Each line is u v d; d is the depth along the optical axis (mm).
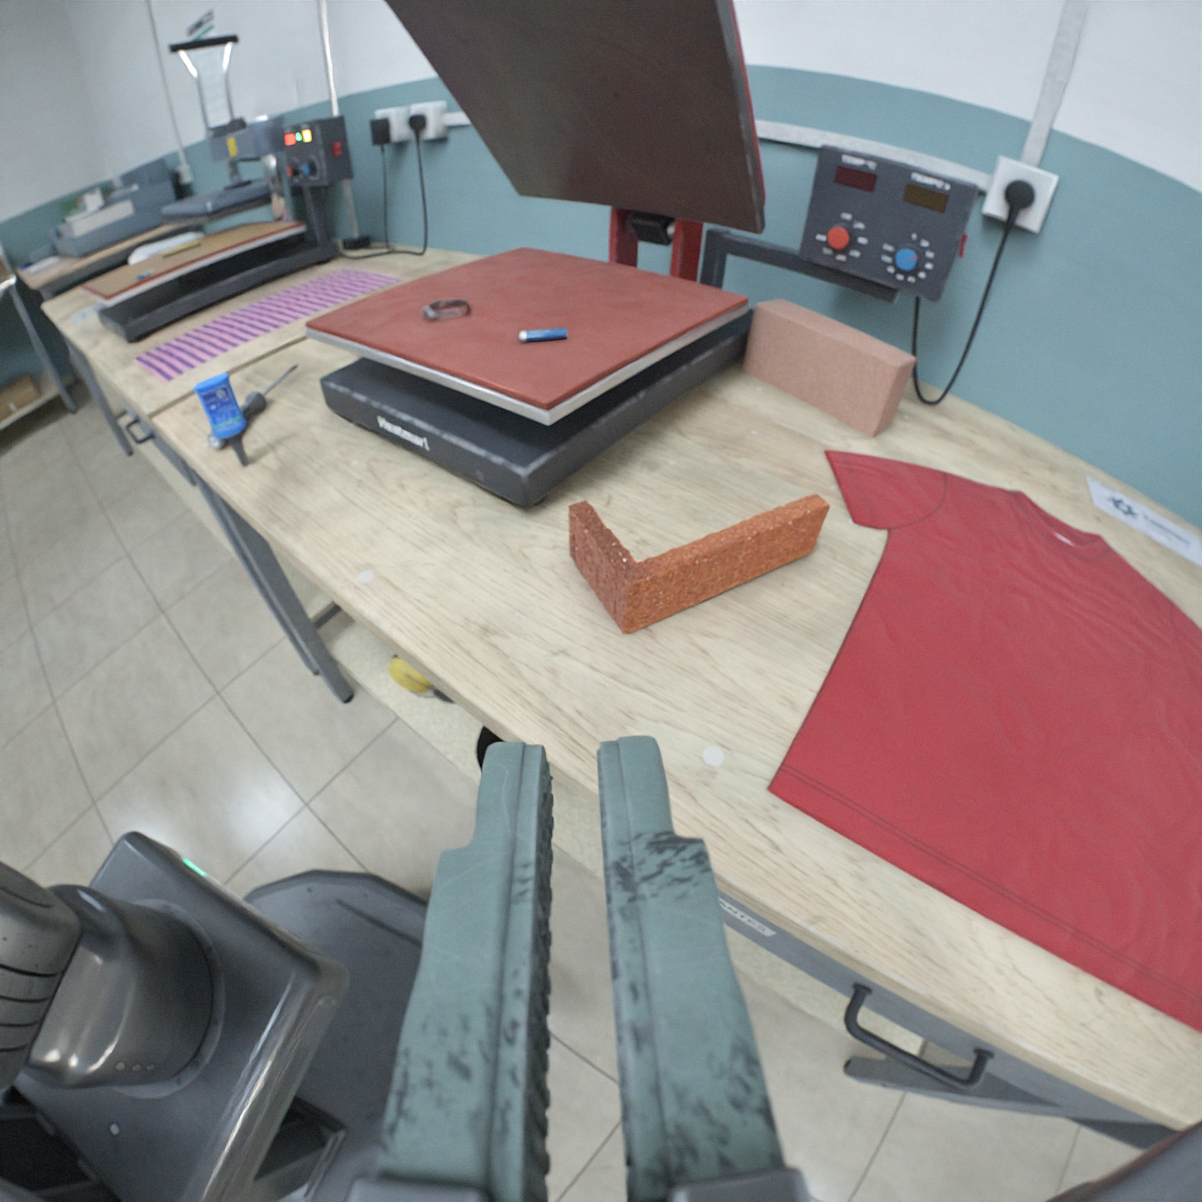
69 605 1377
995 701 353
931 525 490
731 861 287
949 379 716
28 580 1444
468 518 474
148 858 361
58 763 1020
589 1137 666
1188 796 286
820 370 607
